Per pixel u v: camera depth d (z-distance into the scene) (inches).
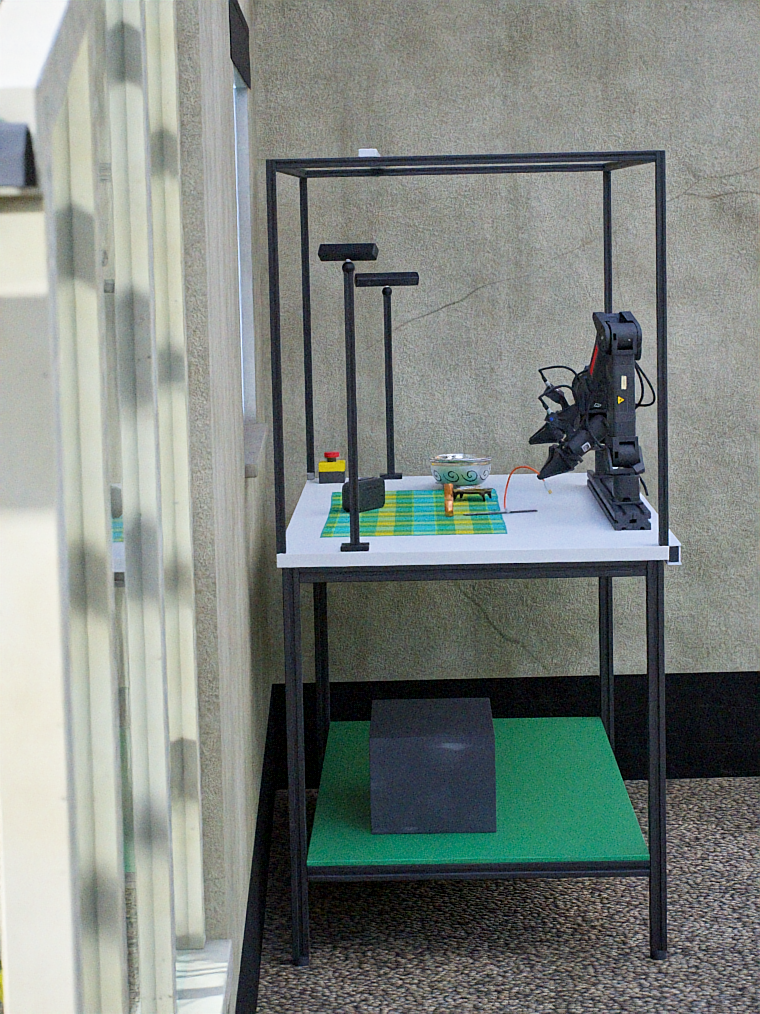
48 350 64.61
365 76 260.77
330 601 267.29
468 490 236.76
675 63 261.37
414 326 264.00
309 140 261.42
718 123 262.22
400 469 265.78
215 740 148.65
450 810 212.98
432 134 261.65
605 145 262.21
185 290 145.43
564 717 260.46
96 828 92.59
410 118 261.40
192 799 146.76
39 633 65.48
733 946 209.06
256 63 260.35
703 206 263.22
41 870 66.24
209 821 149.23
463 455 248.62
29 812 66.04
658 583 201.95
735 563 267.84
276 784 269.47
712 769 270.42
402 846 209.15
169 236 142.81
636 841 209.08
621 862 204.76
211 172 154.56
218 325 159.02
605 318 217.74
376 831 213.29
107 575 91.49
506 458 265.91
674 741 269.95
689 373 265.29
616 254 263.60
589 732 252.76
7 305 64.44
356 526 202.53
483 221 262.86
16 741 65.81
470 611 267.78
